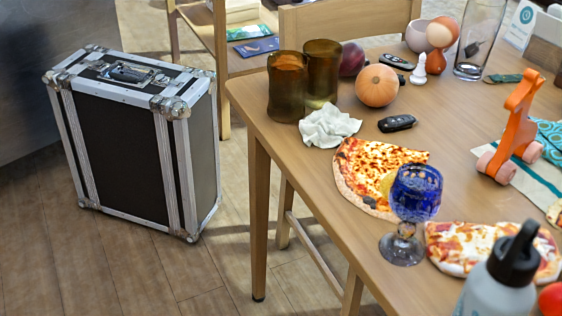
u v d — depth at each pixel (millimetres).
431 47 1213
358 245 779
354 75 1137
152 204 1663
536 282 723
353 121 1019
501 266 548
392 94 1022
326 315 1524
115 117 1488
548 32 1166
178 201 1606
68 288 1575
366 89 1018
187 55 2699
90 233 1745
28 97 1724
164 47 2760
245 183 1954
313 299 1565
